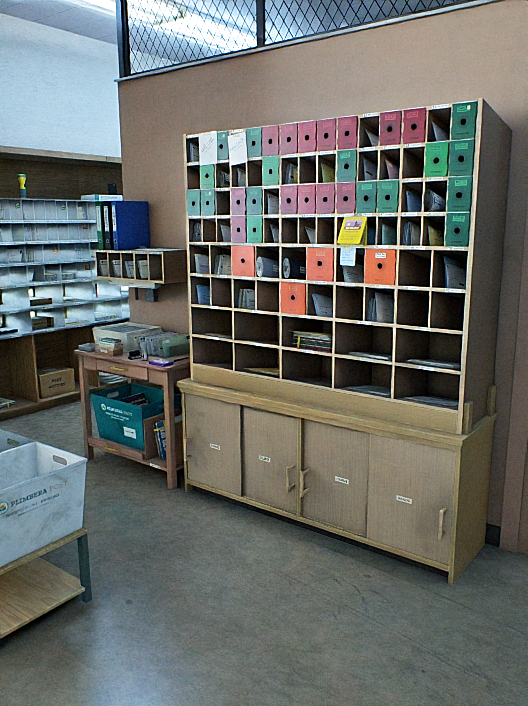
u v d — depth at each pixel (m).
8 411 4.773
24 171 5.050
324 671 2.094
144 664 2.132
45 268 5.109
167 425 3.454
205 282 3.343
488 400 2.709
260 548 2.886
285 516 3.078
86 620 2.370
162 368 3.376
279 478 3.092
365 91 2.902
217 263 3.160
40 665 2.130
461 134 2.281
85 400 3.892
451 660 2.142
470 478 2.604
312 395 2.898
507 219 2.618
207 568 2.722
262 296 3.038
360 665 2.121
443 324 2.609
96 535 3.016
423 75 2.727
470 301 2.379
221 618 2.377
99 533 3.035
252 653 2.183
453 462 2.493
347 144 2.565
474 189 2.290
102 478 3.690
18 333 4.790
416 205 2.560
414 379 2.803
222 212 3.095
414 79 2.754
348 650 2.195
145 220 3.889
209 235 3.181
